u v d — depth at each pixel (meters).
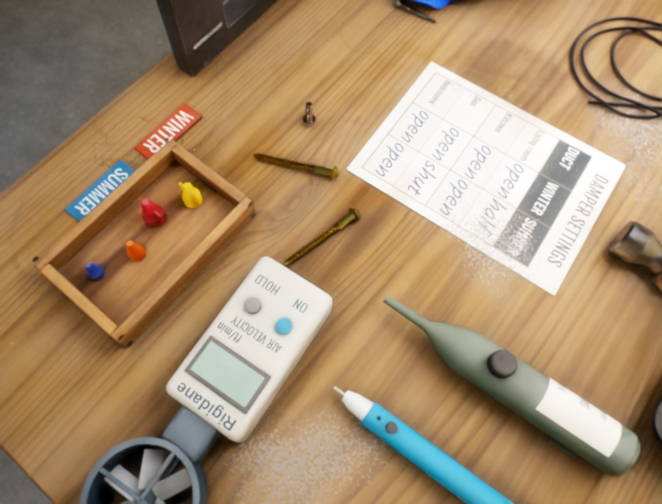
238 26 0.484
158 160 0.416
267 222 0.421
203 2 0.427
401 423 0.350
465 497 0.333
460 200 0.430
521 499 0.346
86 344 0.381
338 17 0.506
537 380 0.345
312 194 0.431
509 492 0.347
